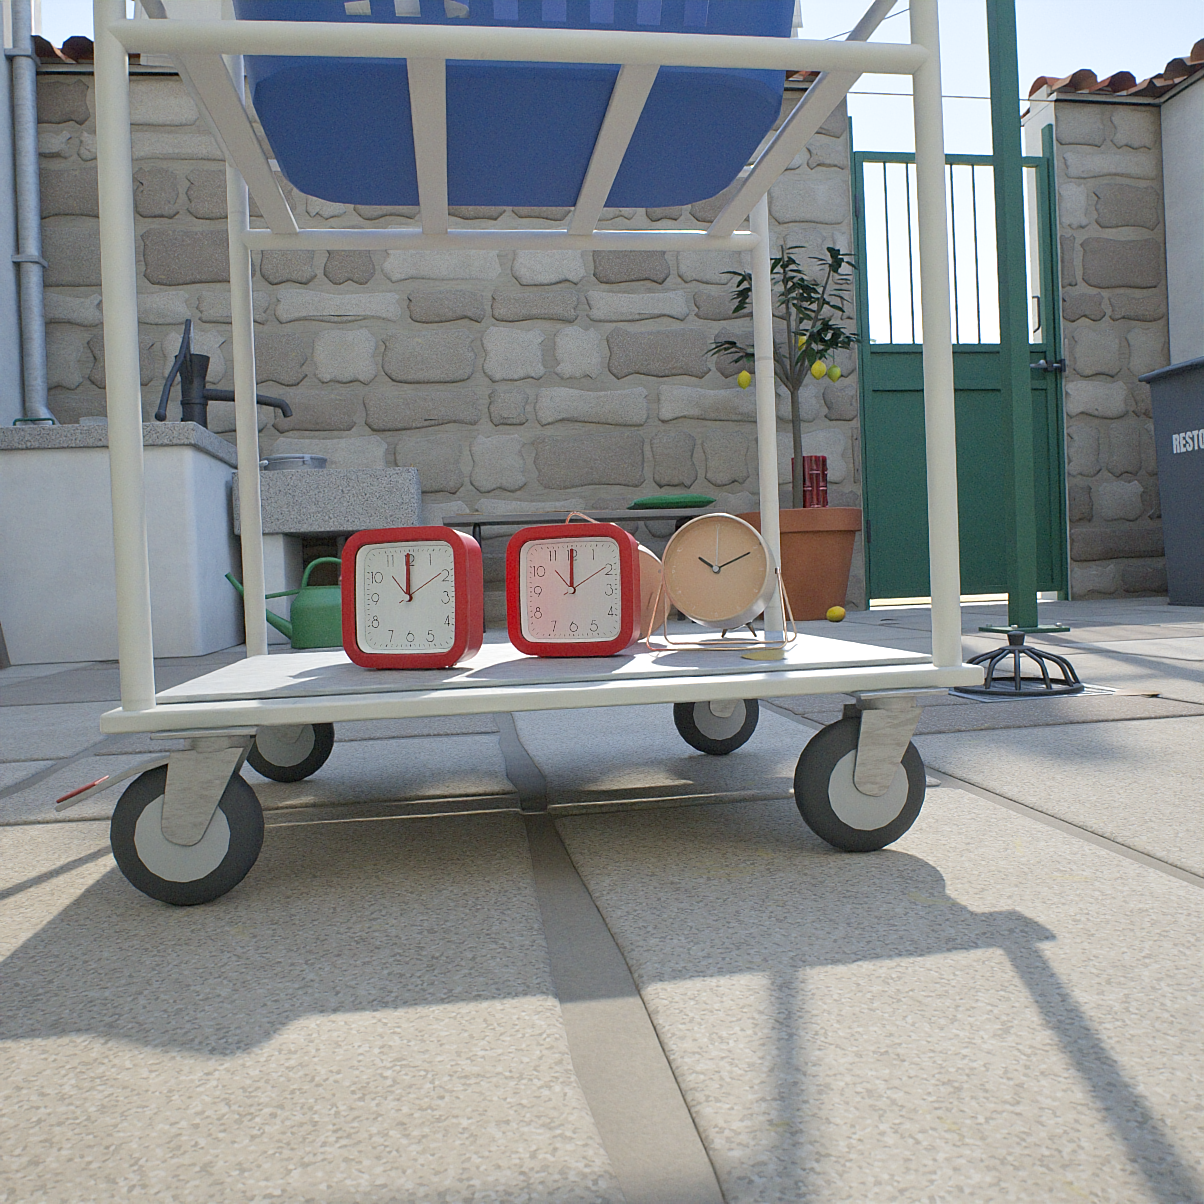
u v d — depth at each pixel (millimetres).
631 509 4167
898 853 743
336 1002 518
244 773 1161
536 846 819
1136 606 3942
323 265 4156
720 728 1153
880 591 4532
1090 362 4626
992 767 1035
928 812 859
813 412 4449
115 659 3113
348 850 812
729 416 4399
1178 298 4608
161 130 4055
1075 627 2950
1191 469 3741
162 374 4077
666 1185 358
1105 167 4619
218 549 3448
